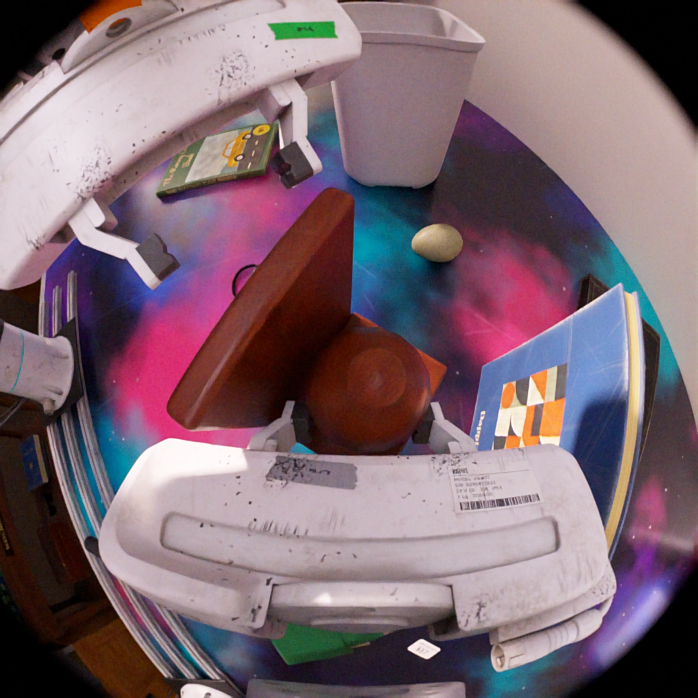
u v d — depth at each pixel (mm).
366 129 343
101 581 306
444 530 80
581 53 198
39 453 977
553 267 415
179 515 86
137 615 303
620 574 246
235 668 273
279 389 147
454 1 308
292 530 83
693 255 225
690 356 293
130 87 58
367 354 106
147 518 79
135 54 52
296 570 72
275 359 117
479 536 78
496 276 418
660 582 199
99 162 64
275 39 72
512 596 54
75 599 761
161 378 420
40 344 351
